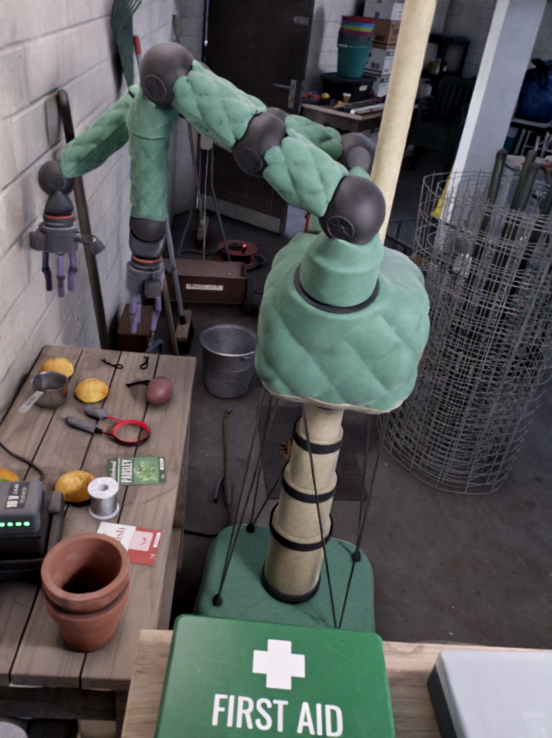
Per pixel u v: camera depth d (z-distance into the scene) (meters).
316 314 1.164
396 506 2.421
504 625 2.011
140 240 1.334
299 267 1.224
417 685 0.729
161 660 0.720
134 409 1.443
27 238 1.437
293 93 4.269
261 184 4.705
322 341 1.204
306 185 1.023
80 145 1.294
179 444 1.356
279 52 4.214
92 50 1.895
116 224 2.521
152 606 1.009
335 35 5.897
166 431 1.388
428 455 2.637
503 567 2.218
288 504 1.623
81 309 2.034
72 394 1.466
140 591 1.030
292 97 4.290
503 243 2.096
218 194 4.966
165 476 1.264
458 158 4.648
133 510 1.179
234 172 4.799
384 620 1.978
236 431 2.706
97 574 0.949
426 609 2.031
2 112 1.224
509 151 7.832
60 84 1.594
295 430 1.548
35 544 0.996
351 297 1.143
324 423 1.481
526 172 2.072
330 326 1.175
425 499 2.472
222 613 1.726
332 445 1.506
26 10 1.309
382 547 2.235
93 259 1.756
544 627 2.022
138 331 2.524
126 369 1.579
